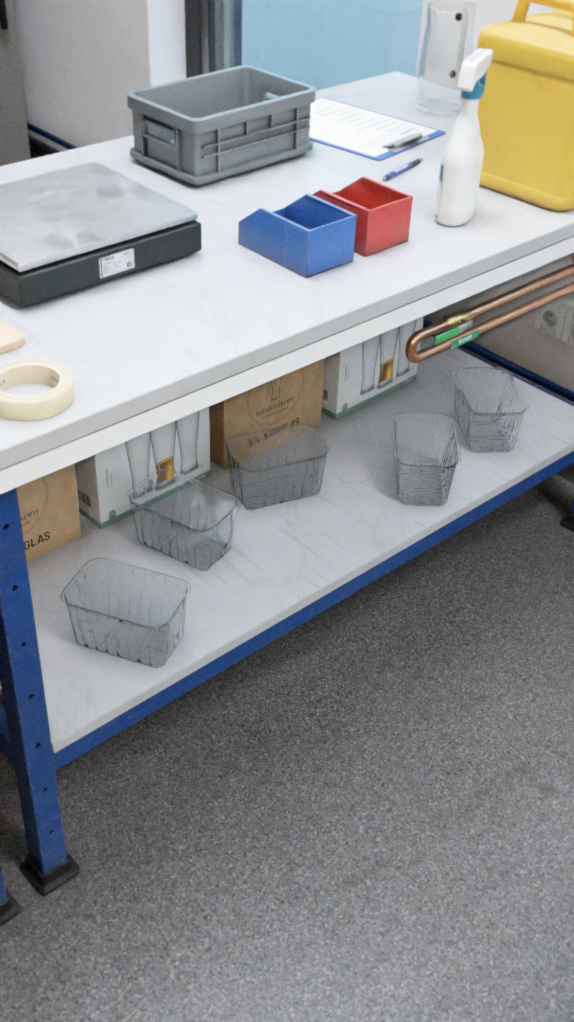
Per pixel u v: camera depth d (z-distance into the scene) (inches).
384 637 89.14
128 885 70.27
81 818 74.25
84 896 69.57
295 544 79.56
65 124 152.73
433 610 91.93
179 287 64.06
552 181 73.81
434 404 95.67
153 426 56.15
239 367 58.17
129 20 133.02
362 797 76.30
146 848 72.50
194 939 67.43
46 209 65.61
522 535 100.45
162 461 81.47
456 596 93.43
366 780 77.49
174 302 62.51
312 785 76.99
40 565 76.86
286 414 88.60
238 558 78.10
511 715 82.81
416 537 81.09
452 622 90.82
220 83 82.80
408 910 69.44
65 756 65.65
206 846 72.75
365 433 91.64
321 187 77.34
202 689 83.97
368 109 91.63
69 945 66.90
